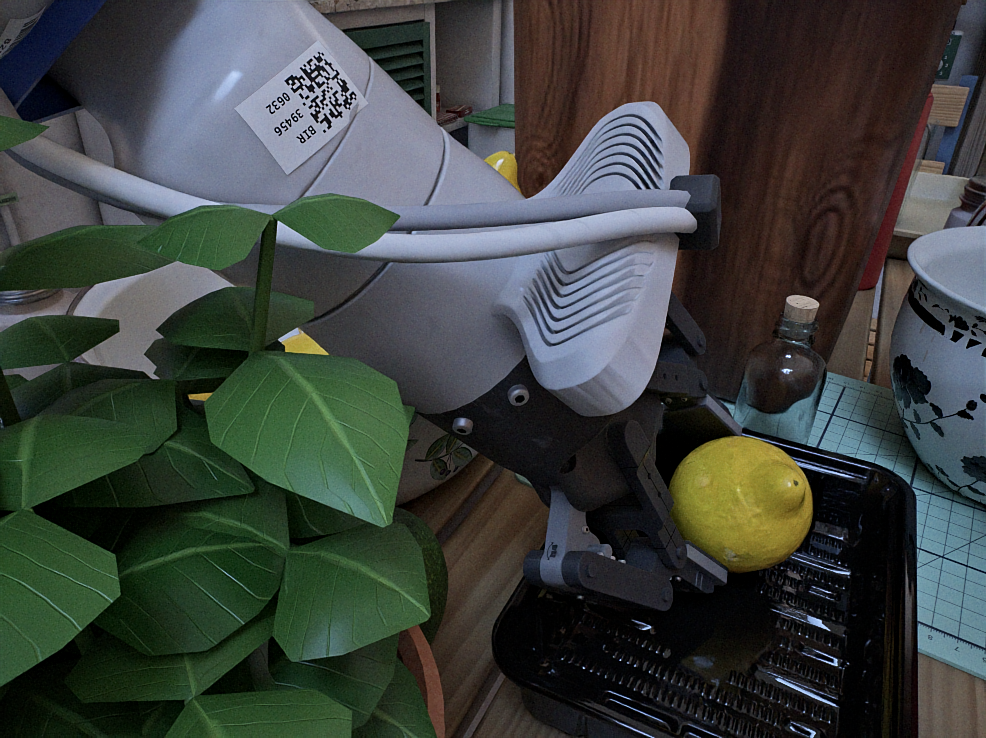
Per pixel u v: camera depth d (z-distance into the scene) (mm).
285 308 139
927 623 315
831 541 356
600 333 164
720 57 370
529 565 253
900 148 365
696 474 313
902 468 409
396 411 112
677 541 284
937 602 325
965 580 337
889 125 352
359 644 100
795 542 303
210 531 112
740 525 297
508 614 266
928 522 371
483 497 384
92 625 119
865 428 442
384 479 101
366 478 100
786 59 355
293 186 164
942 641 307
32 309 368
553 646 297
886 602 284
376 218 120
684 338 315
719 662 294
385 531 117
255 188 161
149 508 123
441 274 187
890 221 596
